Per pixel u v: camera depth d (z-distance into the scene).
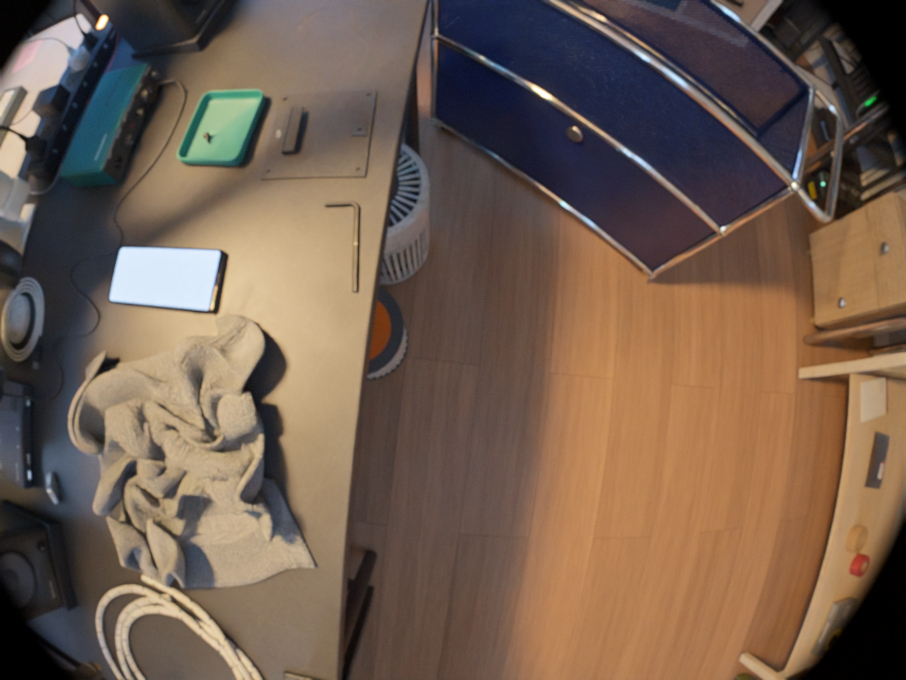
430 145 1.273
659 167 0.809
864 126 0.804
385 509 1.124
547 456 1.149
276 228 0.439
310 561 0.387
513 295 1.210
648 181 0.843
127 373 0.380
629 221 1.019
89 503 0.390
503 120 1.004
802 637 0.806
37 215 0.443
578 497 1.132
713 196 0.731
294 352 0.421
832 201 0.536
